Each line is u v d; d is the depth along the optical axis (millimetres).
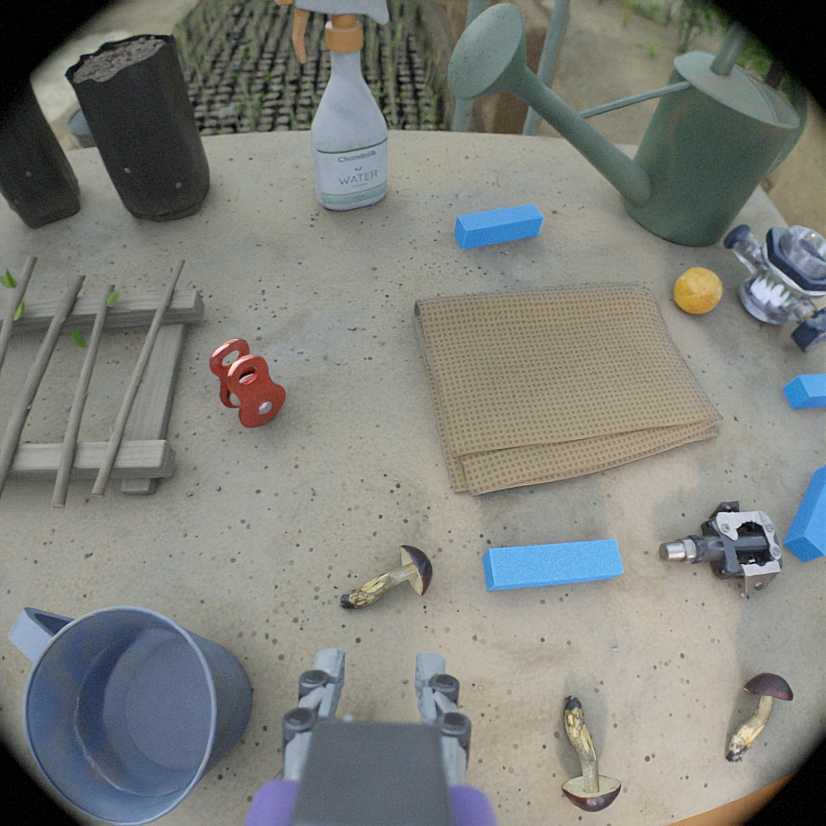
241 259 460
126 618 215
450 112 2228
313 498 345
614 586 325
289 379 395
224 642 294
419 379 402
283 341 414
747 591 313
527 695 289
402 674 292
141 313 383
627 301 421
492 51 311
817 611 319
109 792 187
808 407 412
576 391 379
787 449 389
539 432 357
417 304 407
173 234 475
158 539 323
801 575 334
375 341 419
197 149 452
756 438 393
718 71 376
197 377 391
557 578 302
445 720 154
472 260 477
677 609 319
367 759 91
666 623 314
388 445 370
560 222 517
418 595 316
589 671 297
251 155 551
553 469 348
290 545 327
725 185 437
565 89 2359
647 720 283
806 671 297
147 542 321
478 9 1129
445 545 334
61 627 240
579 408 370
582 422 363
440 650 300
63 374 385
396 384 398
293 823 73
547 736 277
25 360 390
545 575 302
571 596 321
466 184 541
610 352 402
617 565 308
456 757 137
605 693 291
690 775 266
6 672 268
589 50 2694
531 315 410
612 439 364
